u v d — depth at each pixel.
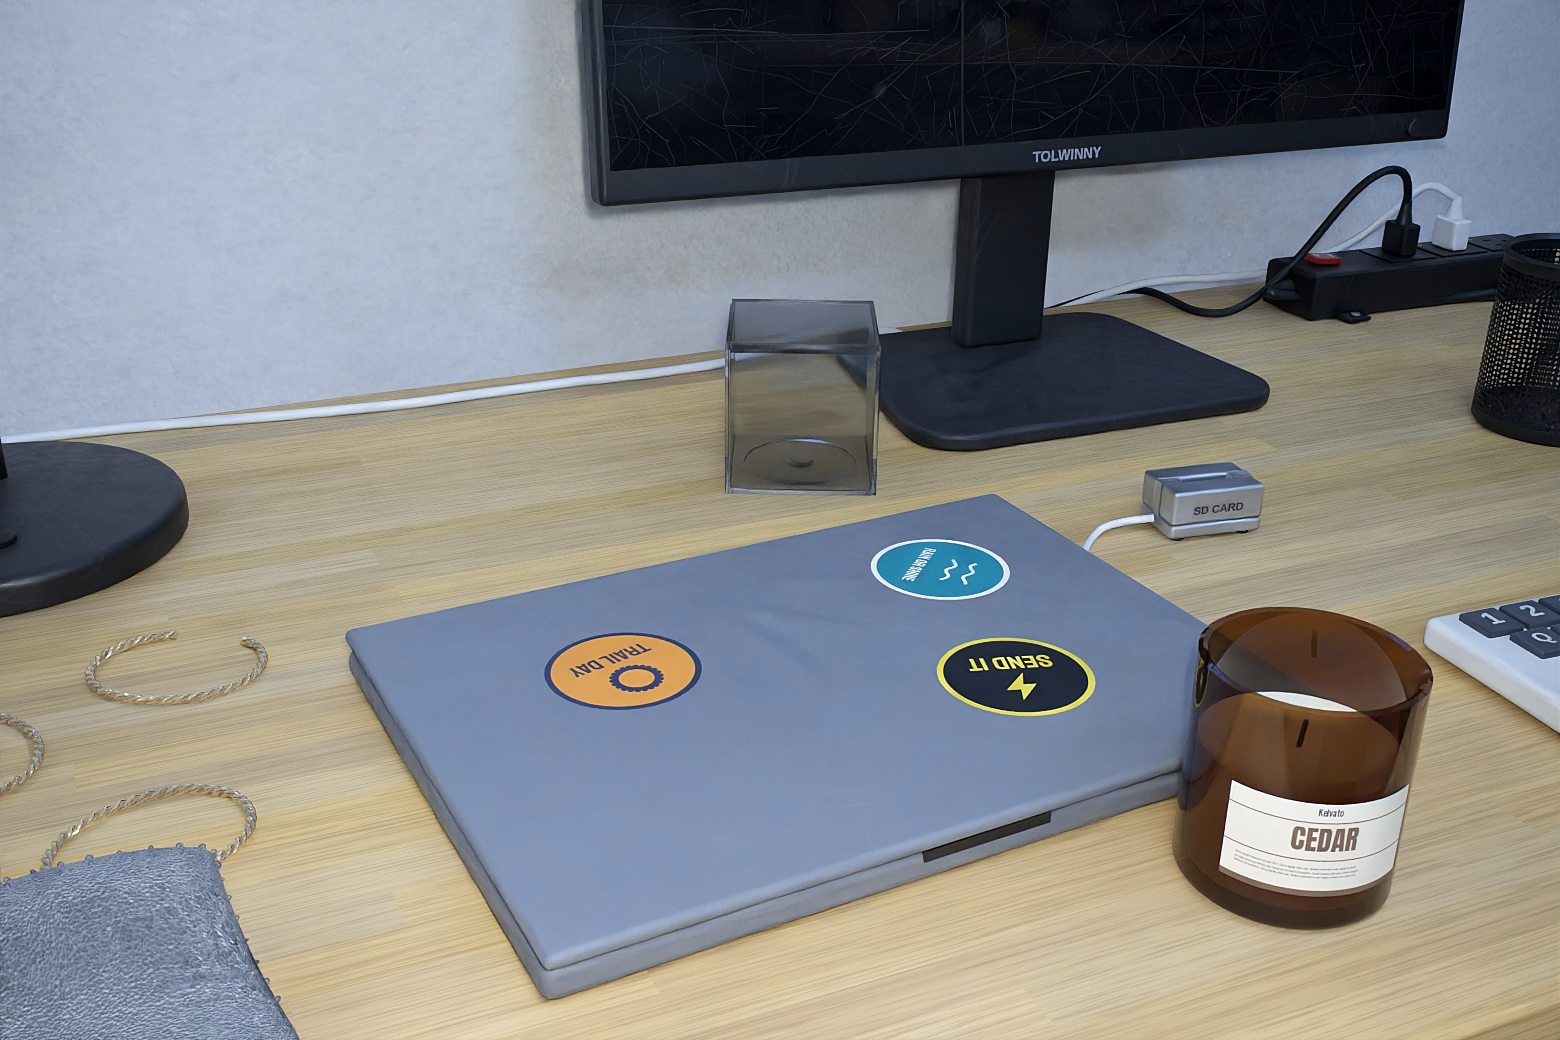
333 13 0.925
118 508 0.751
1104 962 0.502
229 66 0.914
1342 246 1.155
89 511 0.746
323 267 0.977
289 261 0.968
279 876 0.536
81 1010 0.440
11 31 0.865
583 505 0.811
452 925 0.514
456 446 0.881
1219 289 1.175
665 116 0.826
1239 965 0.502
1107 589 0.684
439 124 0.973
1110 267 1.214
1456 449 0.896
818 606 0.666
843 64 0.853
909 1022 0.477
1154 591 0.733
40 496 0.754
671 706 0.593
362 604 0.711
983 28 0.876
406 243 0.992
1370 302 1.118
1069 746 0.572
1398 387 0.987
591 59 0.806
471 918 0.517
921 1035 0.472
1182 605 0.721
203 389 0.976
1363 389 0.983
